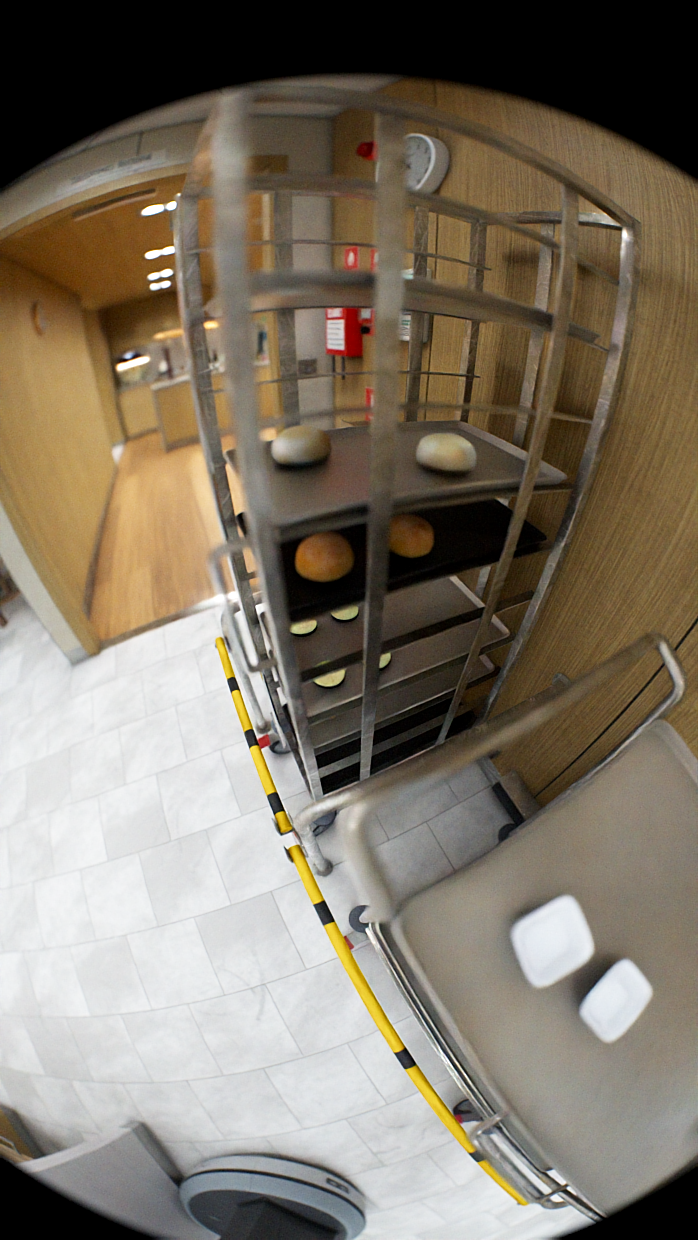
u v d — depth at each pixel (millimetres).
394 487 483
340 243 322
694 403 299
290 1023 825
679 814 391
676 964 256
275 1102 613
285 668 533
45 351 1256
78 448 2136
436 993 291
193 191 149
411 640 674
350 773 1080
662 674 570
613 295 288
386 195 128
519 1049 235
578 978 280
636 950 286
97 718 1514
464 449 486
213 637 1826
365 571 576
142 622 1905
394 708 901
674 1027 192
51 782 1292
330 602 535
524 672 988
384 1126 554
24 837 1111
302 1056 747
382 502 420
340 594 518
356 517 432
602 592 656
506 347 566
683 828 377
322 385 1307
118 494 3123
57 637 1551
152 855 1159
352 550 613
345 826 296
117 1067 587
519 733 347
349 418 1329
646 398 374
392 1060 740
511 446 614
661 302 223
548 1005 266
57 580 1372
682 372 283
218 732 1495
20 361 948
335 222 670
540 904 346
